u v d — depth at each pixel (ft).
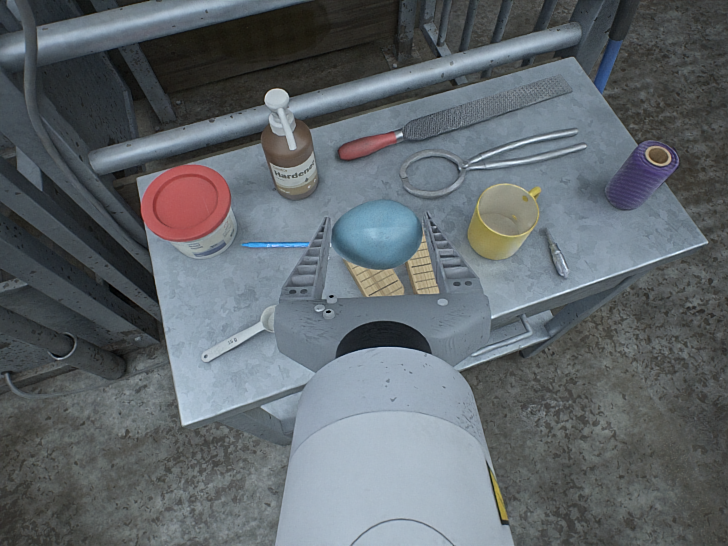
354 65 6.335
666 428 4.442
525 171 2.548
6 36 1.875
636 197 2.326
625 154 2.590
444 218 2.434
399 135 2.568
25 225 4.951
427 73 2.773
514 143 2.570
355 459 0.478
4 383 4.457
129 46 4.899
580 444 4.390
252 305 2.248
